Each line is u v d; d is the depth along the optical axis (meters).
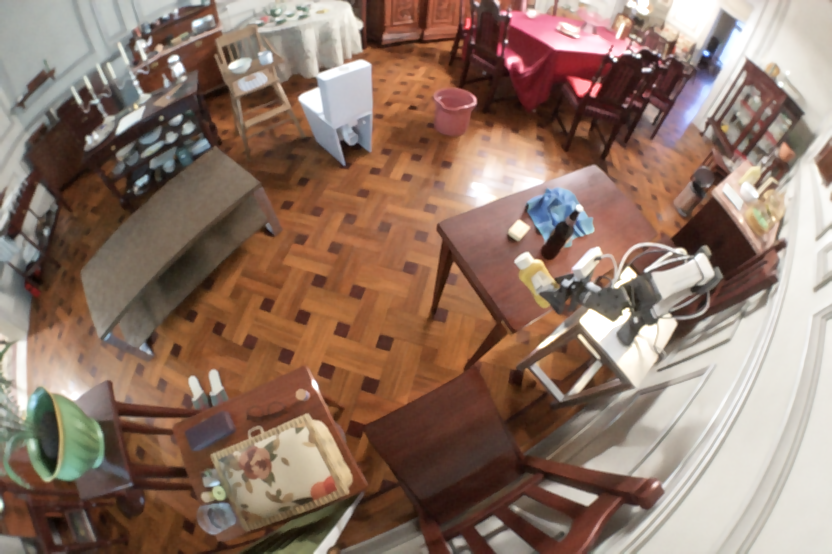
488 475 0.924
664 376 1.067
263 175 2.087
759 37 1.448
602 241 1.037
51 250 1.689
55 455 0.300
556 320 1.689
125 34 1.575
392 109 2.520
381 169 2.144
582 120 2.717
